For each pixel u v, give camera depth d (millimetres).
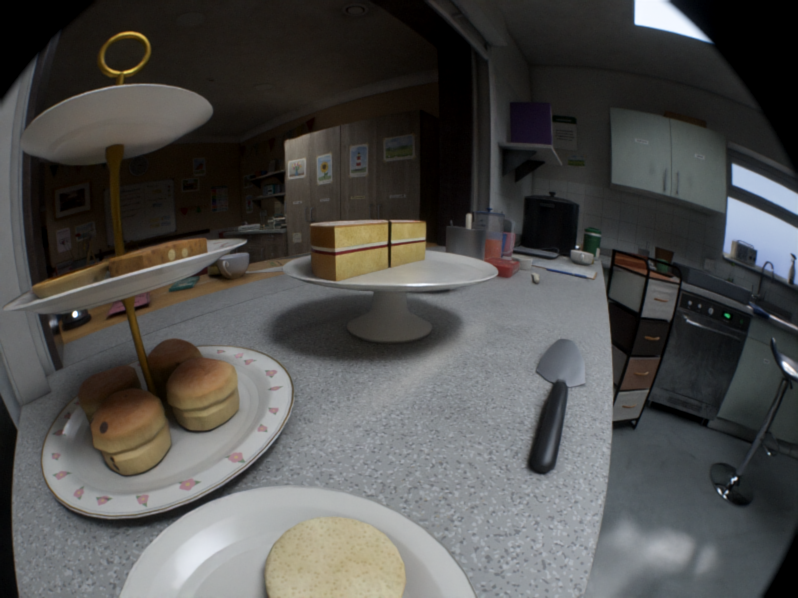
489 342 405
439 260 489
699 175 1102
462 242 718
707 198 1124
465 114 1129
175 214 3755
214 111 2709
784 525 476
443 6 614
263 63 1807
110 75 111
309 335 424
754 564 448
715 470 1019
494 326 461
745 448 1093
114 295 134
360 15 1248
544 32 1154
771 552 424
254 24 1191
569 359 337
